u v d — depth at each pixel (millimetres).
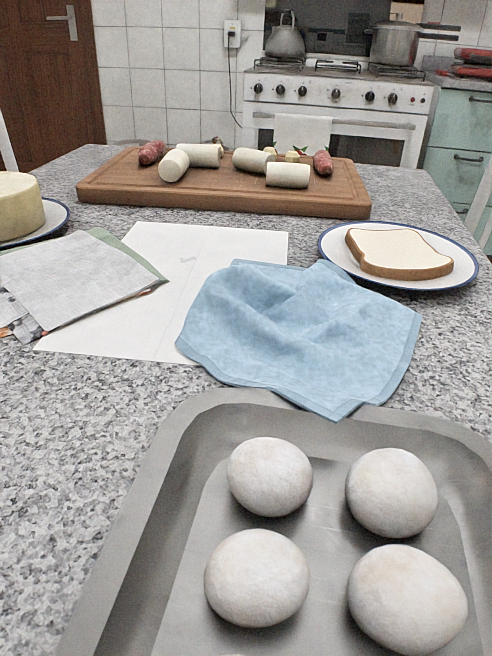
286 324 408
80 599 190
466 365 374
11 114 2632
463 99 1781
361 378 352
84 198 662
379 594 186
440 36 1847
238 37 2183
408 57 1895
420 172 897
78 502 254
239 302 385
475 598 214
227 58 2281
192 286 467
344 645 197
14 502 251
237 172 743
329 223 633
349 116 1779
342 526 247
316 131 1773
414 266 486
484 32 2039
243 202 647
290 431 294
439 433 280
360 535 243
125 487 264
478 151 1892
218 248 547
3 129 786
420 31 1859
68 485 263
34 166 2795
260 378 331
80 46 2358
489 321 434
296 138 1798
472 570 226
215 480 270
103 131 2580
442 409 329
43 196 688
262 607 186
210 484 267
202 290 393
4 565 221
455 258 527
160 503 236
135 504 231
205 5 2156
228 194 645
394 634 179
